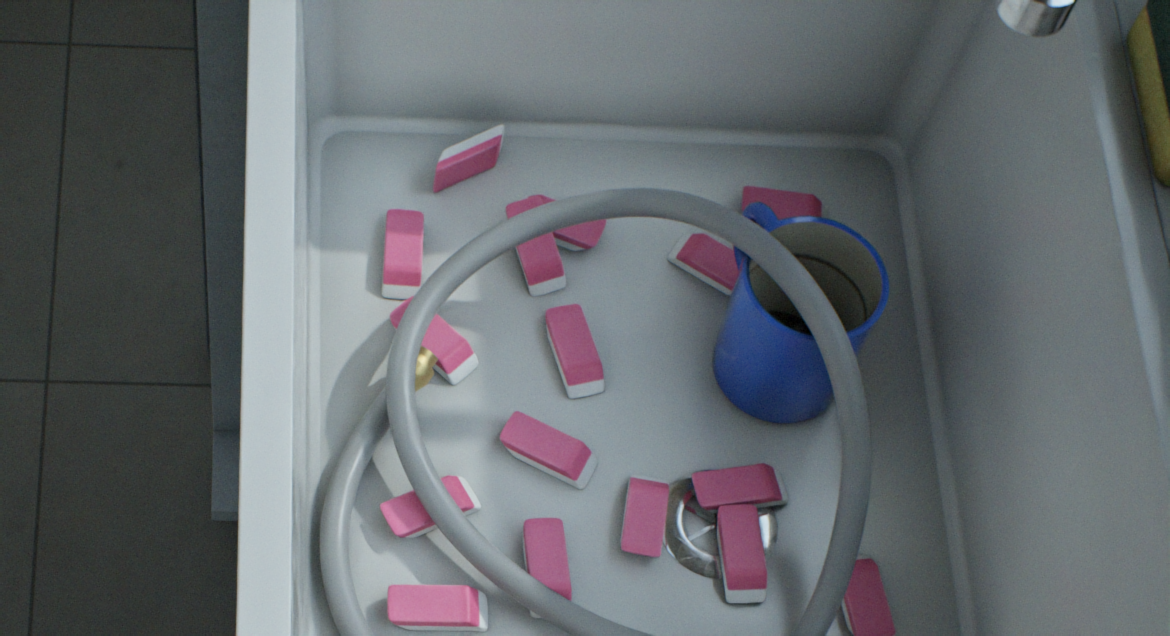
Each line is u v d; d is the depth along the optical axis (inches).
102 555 70.21
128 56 79.45
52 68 78.88
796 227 42.19
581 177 46.51
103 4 80.43
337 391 43.53
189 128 78.23
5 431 71.93
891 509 43.49
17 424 72.10
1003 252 41.52
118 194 76.65
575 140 46.94
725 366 43.49
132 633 69.07
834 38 44.68
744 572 41.89
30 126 77.62
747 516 42.47
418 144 46.50
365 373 43.78
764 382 42.66
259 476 32.75
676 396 44.23
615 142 47.02
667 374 44.45
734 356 42.86
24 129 77.53
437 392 43.74
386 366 43.90
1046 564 38.95
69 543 70.30
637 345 44.70
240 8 49.53
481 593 41.56
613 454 43.47
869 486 40.63
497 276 45.15
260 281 34.33
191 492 71.55
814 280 40.62
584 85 45.79
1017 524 40.37
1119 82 37.87
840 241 42.33
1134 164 37.07
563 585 41.49
